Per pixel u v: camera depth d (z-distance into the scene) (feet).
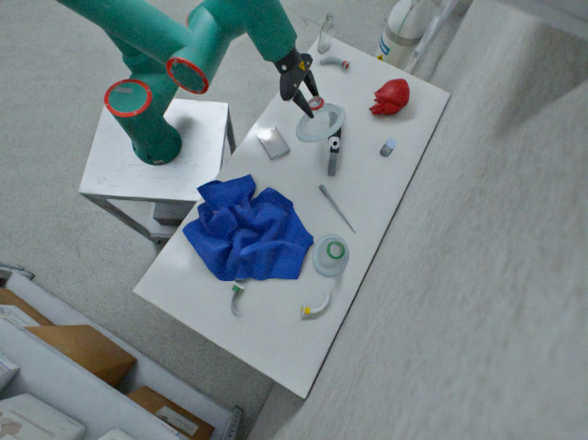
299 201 2.479
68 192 4.982
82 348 3.263
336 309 2.225
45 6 6.208
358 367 1.461
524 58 1.558
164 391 3.822
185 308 2.164
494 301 0.791
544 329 0.607
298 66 1.969
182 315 2.148
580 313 0.553
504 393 0.616
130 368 3.861
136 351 3.980
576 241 0.646
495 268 0.861
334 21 6.567
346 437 1.185
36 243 4.691
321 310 2.163
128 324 4.405
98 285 4.551
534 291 0.682
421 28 3.269
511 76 1.600
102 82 5.705
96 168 2.949
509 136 1.234
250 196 2.371
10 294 3.973
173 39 1.637
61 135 5.303
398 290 1.502
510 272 0.792
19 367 2.651
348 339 1.873
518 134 1.168
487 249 0.950
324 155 2.630
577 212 0.686
